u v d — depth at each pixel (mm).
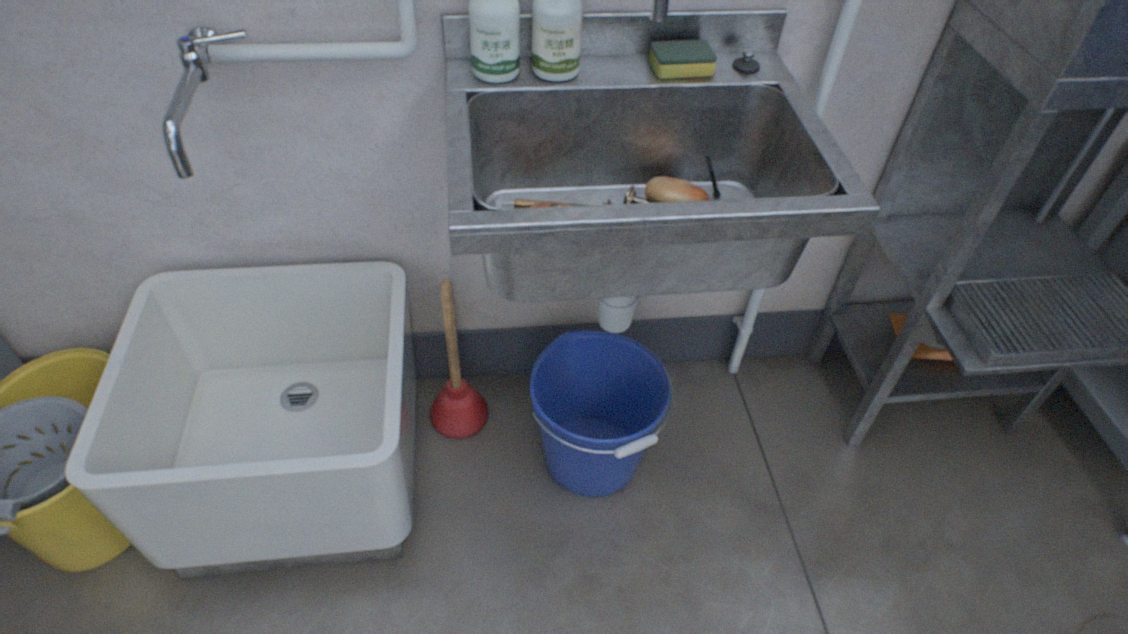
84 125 1214
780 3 1201
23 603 1379
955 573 1488
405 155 1325
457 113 1077
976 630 1411
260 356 1586
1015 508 1596
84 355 1464
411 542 1489
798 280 1687
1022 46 1089
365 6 1127
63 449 1552
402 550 1468
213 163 1292
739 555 1496
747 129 1222
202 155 1278
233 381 1583
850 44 1269
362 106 1246
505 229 910
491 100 1136
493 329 1681
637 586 1443
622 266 1033
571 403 1666
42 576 1415
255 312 1496
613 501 1570
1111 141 1496
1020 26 1090
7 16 1080
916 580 1475
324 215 1400
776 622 1406
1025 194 1546
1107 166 1544
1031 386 1599
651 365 1519
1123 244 1561
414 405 1568
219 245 1423
